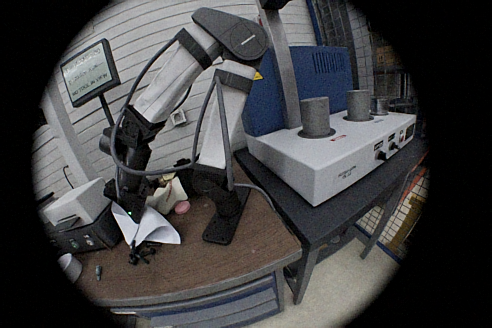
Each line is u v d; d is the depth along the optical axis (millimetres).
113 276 216
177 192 477
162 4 436
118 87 535
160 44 515
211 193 271
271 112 479
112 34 430
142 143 258
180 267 229
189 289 186
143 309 208
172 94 216
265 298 316
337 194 284
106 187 239
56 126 334
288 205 309
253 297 327
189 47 175
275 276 314
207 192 275
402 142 301
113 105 558
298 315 536
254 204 347
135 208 298
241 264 213
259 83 433
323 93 496
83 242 266
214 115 231
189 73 202
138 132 224
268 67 419
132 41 475
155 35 492
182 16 484
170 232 306
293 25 595
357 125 351
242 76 196
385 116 355
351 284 564
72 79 314
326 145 294
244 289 234
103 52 319
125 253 278
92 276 212
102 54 321
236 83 200
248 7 521
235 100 220
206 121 701
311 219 253
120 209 362
